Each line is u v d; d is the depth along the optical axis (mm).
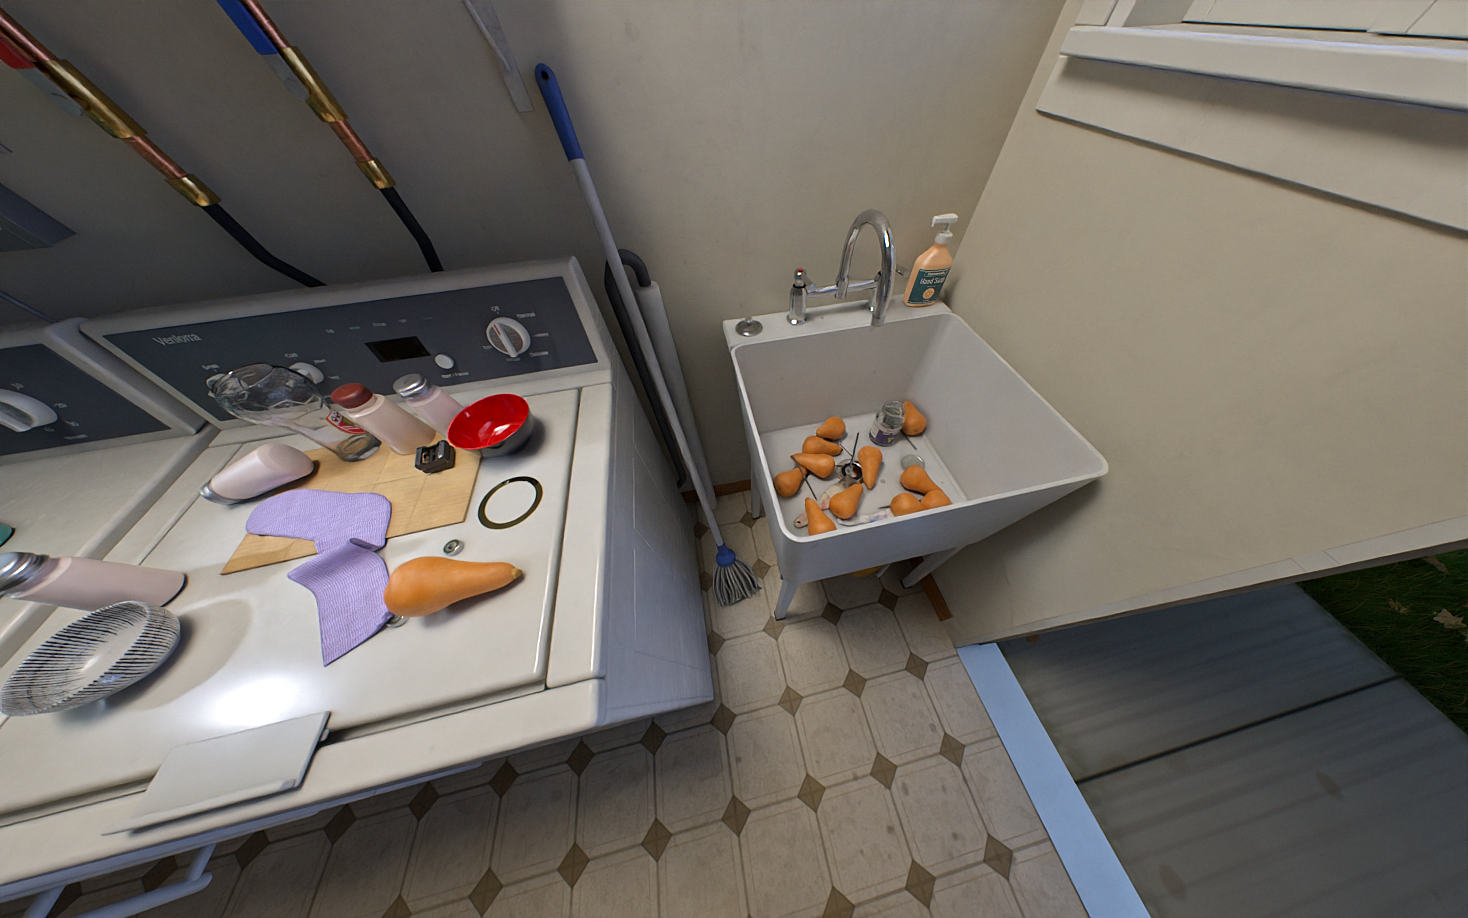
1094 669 1108
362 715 337
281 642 378
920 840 899
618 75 482
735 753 1011
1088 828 899
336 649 369
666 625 661
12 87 392
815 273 782
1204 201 422
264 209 513
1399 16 324
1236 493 444
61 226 480
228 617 395
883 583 1286
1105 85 487
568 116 484
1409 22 321
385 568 422
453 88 460
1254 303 400
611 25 446
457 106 473
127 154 446
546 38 443
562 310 561
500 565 395
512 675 353
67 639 353
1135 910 819
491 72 456
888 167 644
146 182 468
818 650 1162
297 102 442
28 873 282
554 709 336
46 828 297
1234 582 462
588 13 435
